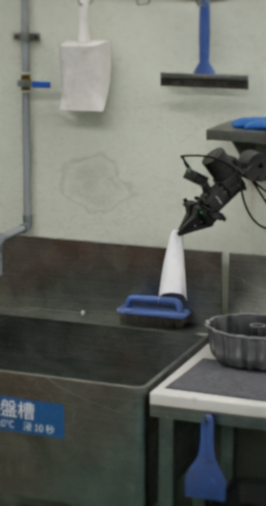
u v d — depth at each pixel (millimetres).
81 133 3863
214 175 3215
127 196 3850
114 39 3770
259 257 3675
